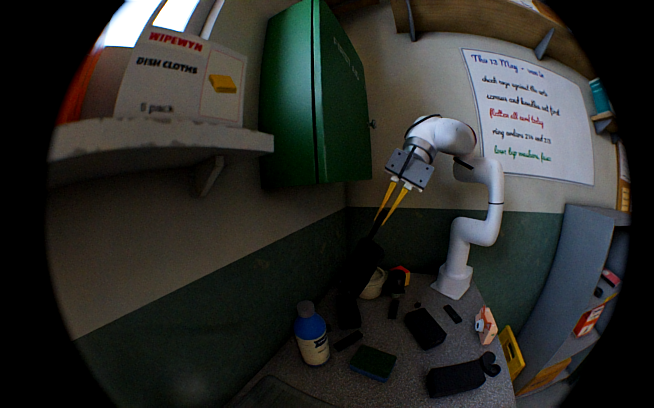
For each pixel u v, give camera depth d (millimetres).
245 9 161
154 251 131
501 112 400
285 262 389
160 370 81
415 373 243
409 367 263
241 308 259
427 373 234
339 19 555
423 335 317
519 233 457
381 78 583
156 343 98
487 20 199
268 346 309
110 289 61
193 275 183
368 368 260
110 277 65
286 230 393
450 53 421
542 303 355
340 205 705
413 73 523
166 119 74
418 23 384
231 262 251
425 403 162
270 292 336
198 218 197
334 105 268
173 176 156
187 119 100
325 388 235
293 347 350
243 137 150
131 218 103
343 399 207
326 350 297
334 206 649
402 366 270
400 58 522
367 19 506
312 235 505
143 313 97
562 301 215
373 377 248
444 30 378
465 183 545
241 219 274
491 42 296
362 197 737
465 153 303
